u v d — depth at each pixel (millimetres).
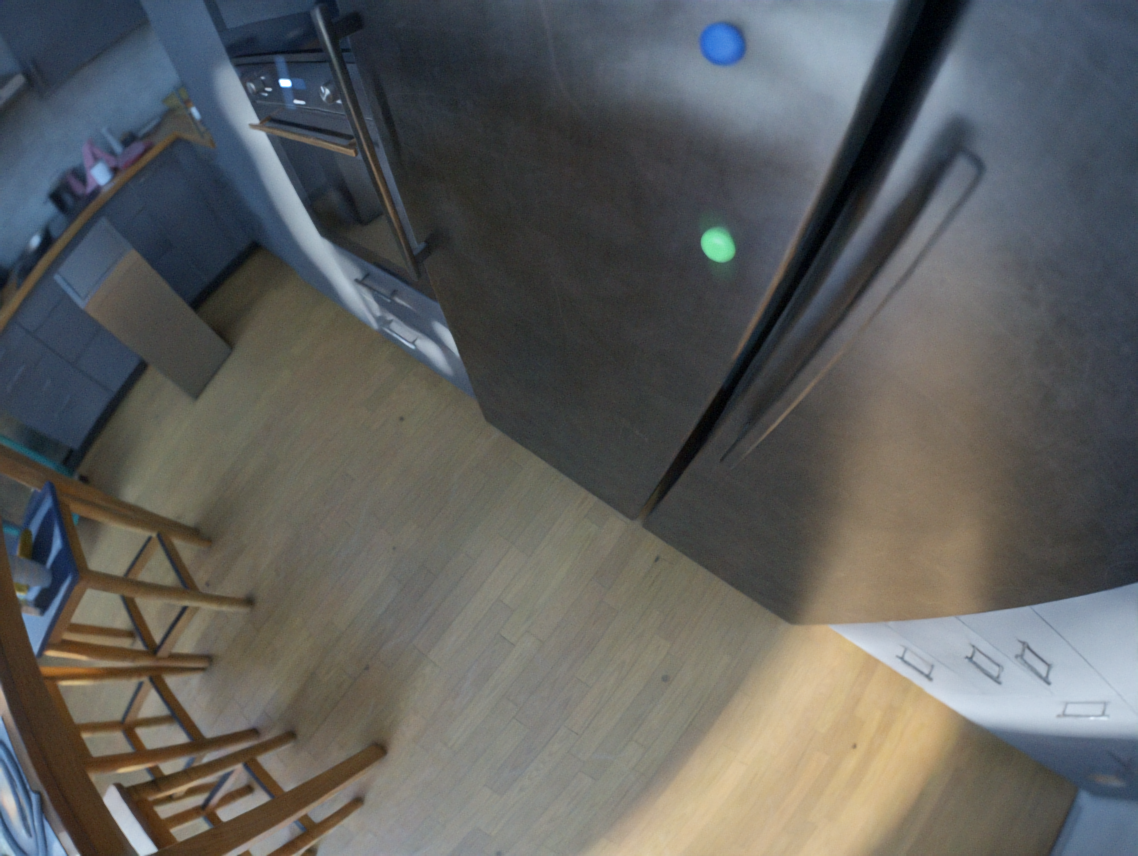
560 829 995
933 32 161
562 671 1207
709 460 719
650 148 329
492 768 1082
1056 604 379
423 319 1147
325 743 1091
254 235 1797
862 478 484
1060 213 136
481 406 1349
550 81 321
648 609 1276
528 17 269
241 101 703
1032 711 602
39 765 200
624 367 657
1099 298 142
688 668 1196
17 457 589
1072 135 98
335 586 1310
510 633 1256
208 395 1626
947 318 261
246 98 680
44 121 748
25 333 953
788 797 990
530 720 1146
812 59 187
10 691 236
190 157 1310
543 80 324
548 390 915
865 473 473
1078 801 613
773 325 655
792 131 240
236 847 400
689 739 1104
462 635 1253
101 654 705
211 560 1331
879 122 397
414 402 1577
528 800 1038
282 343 1718
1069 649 394
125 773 912
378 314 1389
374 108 476
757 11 180
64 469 1288
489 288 717
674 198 360
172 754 698
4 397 934
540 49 295
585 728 1133
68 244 991
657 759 1083
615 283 514
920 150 187
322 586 1308
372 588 1310
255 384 1637
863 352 352
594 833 987
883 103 476
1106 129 75
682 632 1243
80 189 1041
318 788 720
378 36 356
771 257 345
